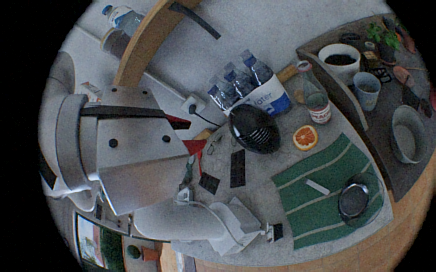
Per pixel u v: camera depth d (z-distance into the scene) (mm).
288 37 348
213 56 390
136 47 156
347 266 347
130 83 283
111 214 1013
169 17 169
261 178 352
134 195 59
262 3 241
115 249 1435
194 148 129
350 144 219
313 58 295
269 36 347
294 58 419
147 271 1484
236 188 393
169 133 84
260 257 232
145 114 80
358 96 227
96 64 218
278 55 410
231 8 253
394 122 140
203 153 618
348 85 297
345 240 135
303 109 353
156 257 1868
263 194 324
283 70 441
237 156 448
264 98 339
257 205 319
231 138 522
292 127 356
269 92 320
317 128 300
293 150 324
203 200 468
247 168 401
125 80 224
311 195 240
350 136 227
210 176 498
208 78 456
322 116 252
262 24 309
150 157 58
